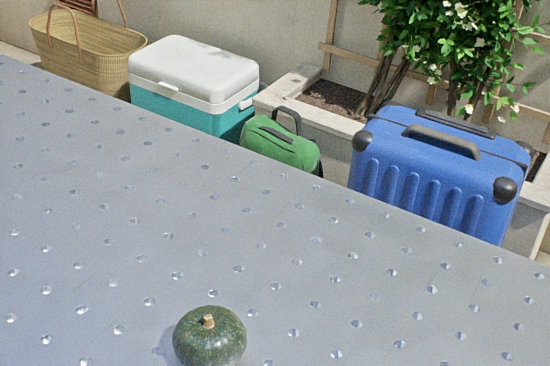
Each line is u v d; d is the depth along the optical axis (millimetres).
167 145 1011
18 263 786
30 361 676
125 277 781
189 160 984
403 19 1848
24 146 980
